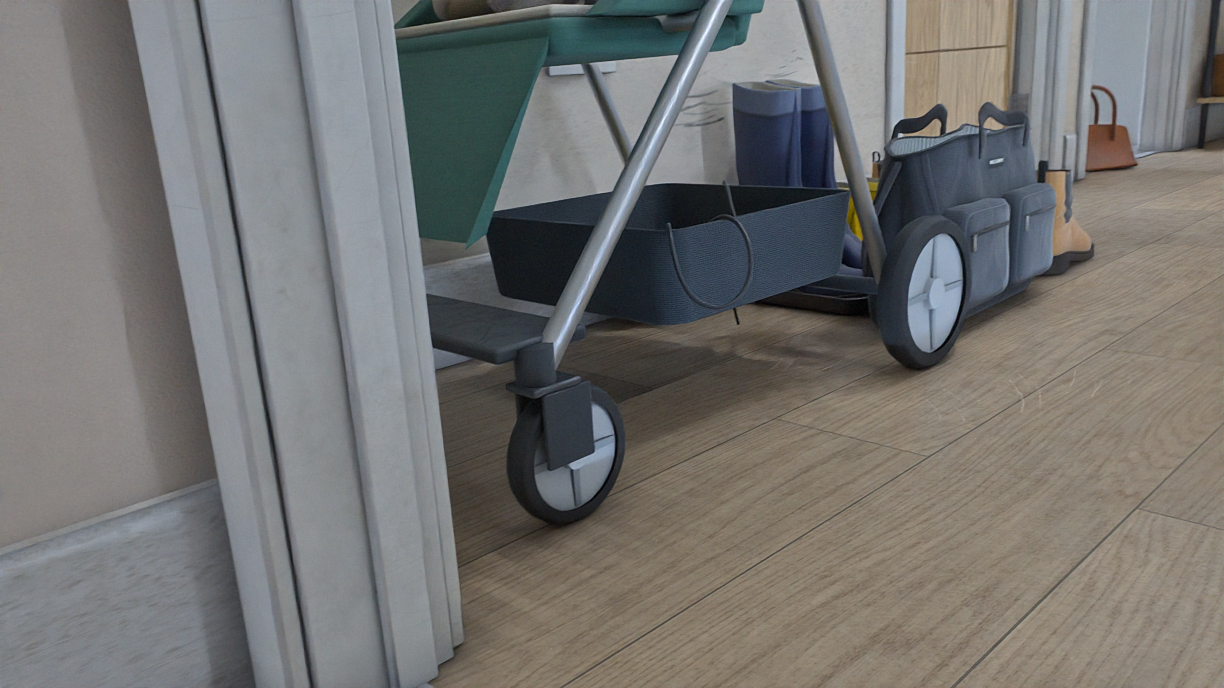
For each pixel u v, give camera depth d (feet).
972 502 2.824
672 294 3.381
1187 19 11.421
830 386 3.940
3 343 1.743
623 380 4.200
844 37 6.601
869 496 2.906
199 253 1.753
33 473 1.808
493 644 2.258
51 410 1.813
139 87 1.839
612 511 2.917
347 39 1.765
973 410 3.565
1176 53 11.560
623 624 2.305
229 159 1.697
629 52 3.059
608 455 2.921
